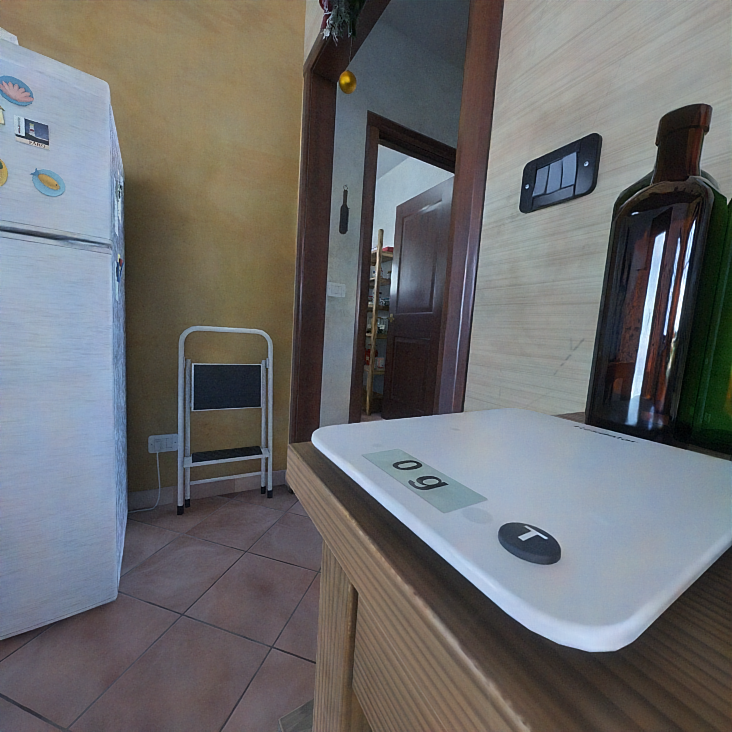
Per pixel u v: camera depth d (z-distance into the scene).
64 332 0.842
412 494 0.132
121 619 0.965
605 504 0.134
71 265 0.835
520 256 0.577
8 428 0.804
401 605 0.110
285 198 1.677
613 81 0.453
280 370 1.775
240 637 0.934
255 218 1.621
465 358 0.679
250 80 1.536
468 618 0.097
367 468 0.154
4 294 0.772
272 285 1.699
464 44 2.065
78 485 0.898
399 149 2.185
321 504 0.174
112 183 0.914
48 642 0.884
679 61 0.393
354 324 2.106
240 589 1.102
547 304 0.534
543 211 0.541
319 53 1.431
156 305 1.469
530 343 0.560
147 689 0.788
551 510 0.127
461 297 0.677
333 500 0.161
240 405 1.617
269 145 1.610
